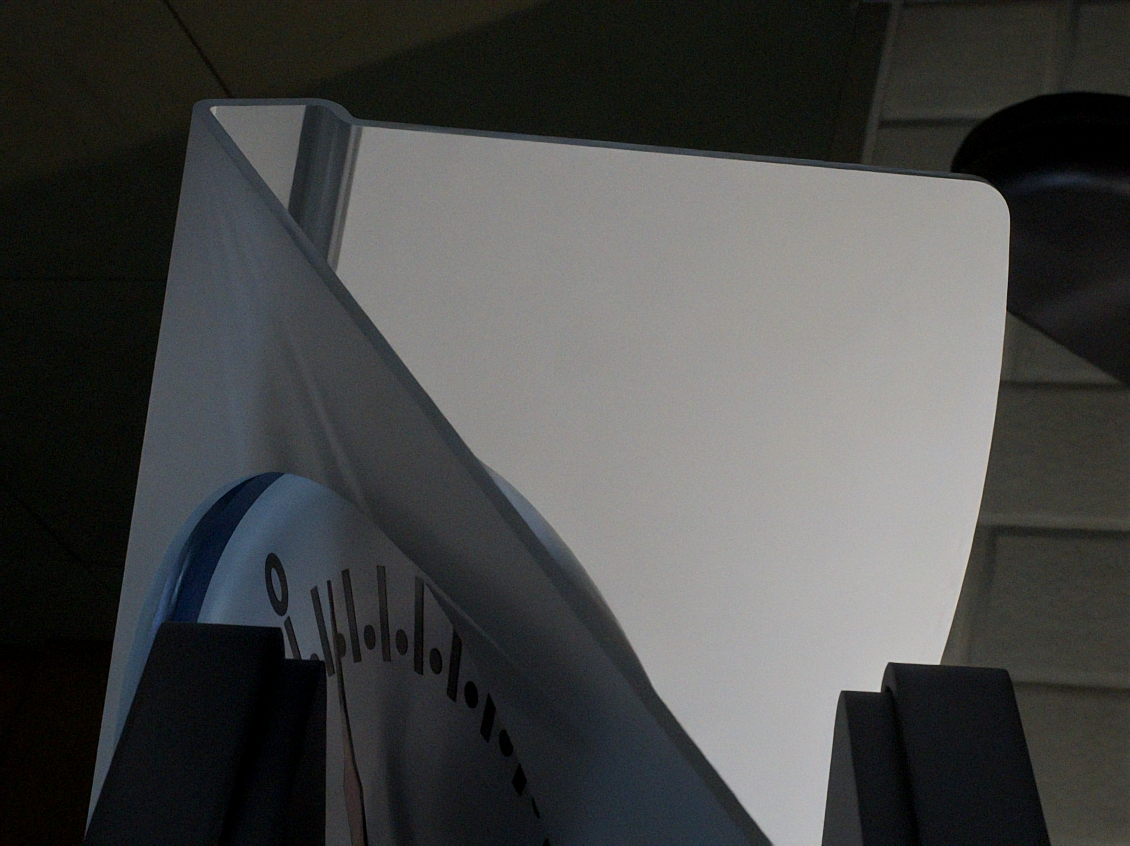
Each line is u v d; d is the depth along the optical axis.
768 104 1.913
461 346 0.133
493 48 1.924
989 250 0.137
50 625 3.178
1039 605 1.377
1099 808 1.308
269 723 0.107
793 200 0.133
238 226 0.118
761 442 0.141
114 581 3.008
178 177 2.183
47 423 2.668
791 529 0.144
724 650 0.148
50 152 2.192
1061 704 1.343
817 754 0.154
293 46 1.977
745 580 0.146
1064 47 1.568
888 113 1.581
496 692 0.098
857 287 0.136
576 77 1.934
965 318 0.139
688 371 0.137
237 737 0.103
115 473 2.741
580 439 0.138
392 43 1.946
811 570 0.146
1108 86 1.540
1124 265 0.786
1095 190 0.757
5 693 3.236
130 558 0.135
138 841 0.096
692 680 0.149
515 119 2.000
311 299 0.111
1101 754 1.322
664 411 0.138
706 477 0.141
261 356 0.117
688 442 0.139
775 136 1.946
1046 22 1.580
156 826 0.097
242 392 0.119
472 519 0.099
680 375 0.137
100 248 2.319
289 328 0.114
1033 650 1.364
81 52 2.048
